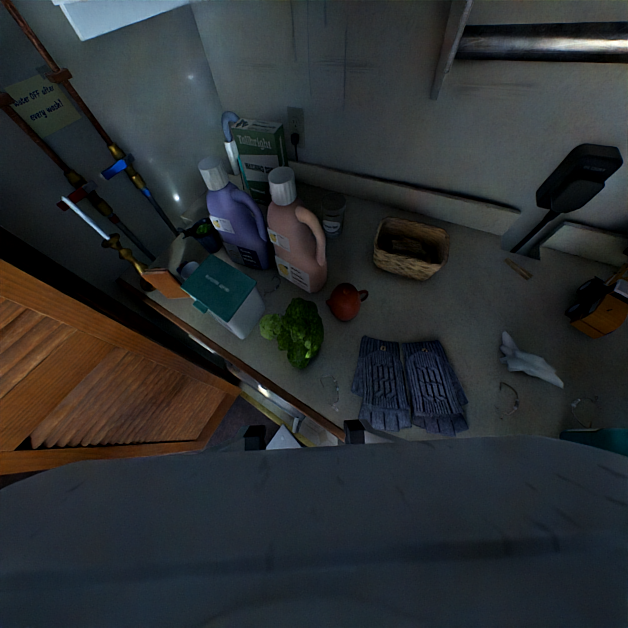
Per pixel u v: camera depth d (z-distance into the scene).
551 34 0.212
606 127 0.416
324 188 0.804
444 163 0.593
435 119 0.537
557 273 0.534
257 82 0.696
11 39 0.399
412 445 0.069
